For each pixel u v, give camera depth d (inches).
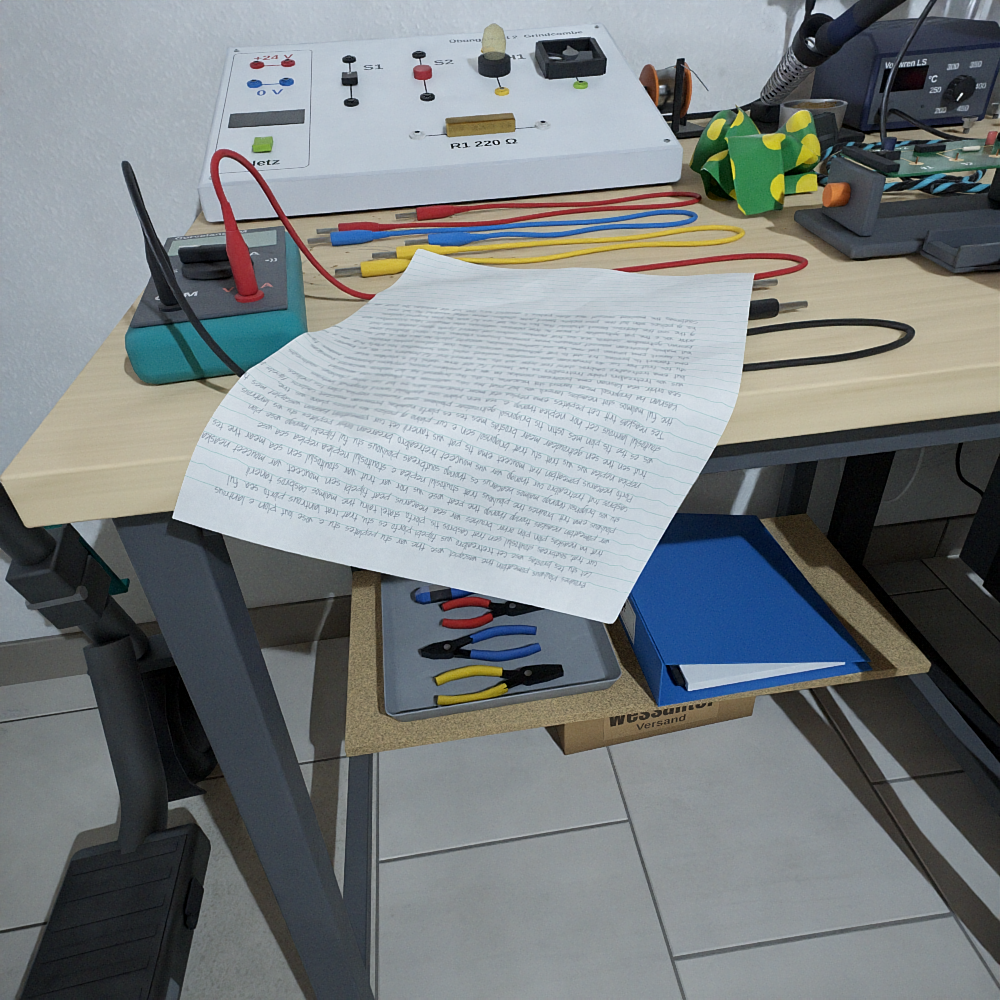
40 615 48.17
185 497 12.36
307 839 20.28
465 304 16.91
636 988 33.74
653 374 13.48
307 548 12.99
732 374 13.35
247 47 30.58
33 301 37.38
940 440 15.65
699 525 45.39
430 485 12.86
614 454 13.09
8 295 37.08
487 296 17.23
